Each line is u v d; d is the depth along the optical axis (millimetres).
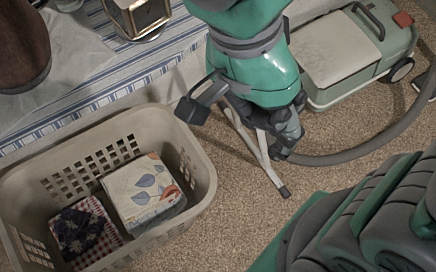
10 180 1404
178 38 823
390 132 1657
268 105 439
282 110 446
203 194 1474
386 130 1674
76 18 847
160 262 1528
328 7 1802
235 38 389
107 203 1617
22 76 738
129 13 744
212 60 445
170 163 1658
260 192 1621
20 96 780
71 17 849
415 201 381
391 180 434
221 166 1668
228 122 1744
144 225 1461
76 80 789
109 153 1544
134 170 1504
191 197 1617
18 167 1410
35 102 773
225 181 1643
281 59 417
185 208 1600
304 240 577
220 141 1711
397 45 1644
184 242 1554
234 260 1523
